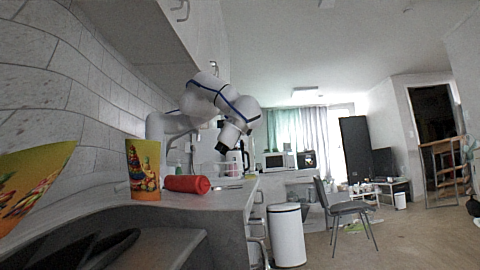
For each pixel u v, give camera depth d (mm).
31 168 506
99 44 961
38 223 483
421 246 2051
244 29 2911
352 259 2003
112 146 965
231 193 743
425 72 5246
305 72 4508
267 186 3518
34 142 644
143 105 1396
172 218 404
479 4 2866
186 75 1503
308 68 4331
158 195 478
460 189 3747
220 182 1640
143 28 989
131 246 313
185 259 266
